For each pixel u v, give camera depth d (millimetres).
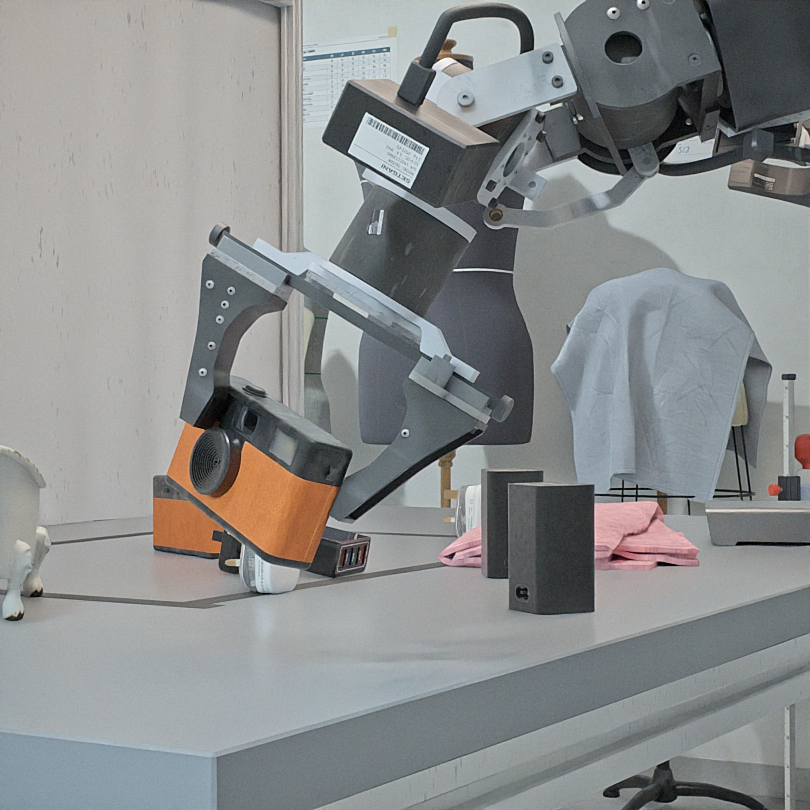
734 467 3951
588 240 4118
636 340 3641
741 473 3943
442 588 1262
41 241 1896
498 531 1326
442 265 900
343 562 1344
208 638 1007
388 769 791
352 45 4420
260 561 1224
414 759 810
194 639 1003
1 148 1848
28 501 1111
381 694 816
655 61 878
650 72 876
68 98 1932
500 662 912
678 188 4011
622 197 920
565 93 877
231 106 2181
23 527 1105
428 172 822
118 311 1998
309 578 1335
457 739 843
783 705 1261
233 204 2183
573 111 916
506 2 4217
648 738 1061
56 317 1913
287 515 885
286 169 2259
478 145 828
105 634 1026
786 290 3892
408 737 805
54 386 1910
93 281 1970
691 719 1120
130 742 705
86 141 1960
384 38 4376
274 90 2263
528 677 906
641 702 1051
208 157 2145
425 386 880
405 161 825
